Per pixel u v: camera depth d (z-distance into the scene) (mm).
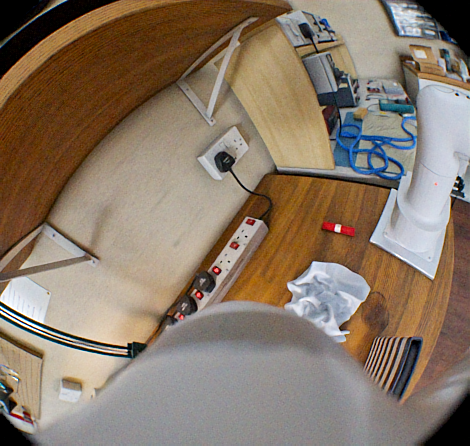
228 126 454
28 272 105
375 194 302
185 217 448
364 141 399
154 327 458
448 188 79
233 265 388
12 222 77
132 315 400
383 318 173
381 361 94
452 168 60
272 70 268
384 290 198
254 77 311
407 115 286
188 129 382
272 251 399
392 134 331
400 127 316
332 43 324
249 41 217
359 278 238
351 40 443
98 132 203
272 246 407
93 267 309
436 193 100
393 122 346
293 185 487
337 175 425
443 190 87
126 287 376
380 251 239
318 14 379
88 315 307
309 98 285
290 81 272
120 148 293
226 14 84
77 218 266
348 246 291
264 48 221
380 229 252
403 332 131
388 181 298
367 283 227
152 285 427
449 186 76
